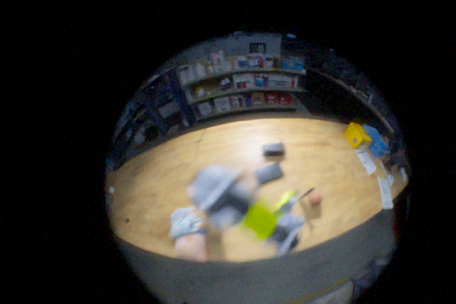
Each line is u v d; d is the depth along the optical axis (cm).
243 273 97.9
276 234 23.1
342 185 54.2
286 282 91.7
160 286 71.5
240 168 58.8
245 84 139.3
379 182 53.8
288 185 54.7
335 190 53.1
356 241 103.6
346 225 44.9
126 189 54.1
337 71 248.7
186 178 57.0
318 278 89.8
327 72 184.1
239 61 104.8
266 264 102.6
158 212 48.3
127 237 37.3
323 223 46.4
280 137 68.1
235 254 41.9
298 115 205.6
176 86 108.8
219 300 79.1
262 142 66.2
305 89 293.3
